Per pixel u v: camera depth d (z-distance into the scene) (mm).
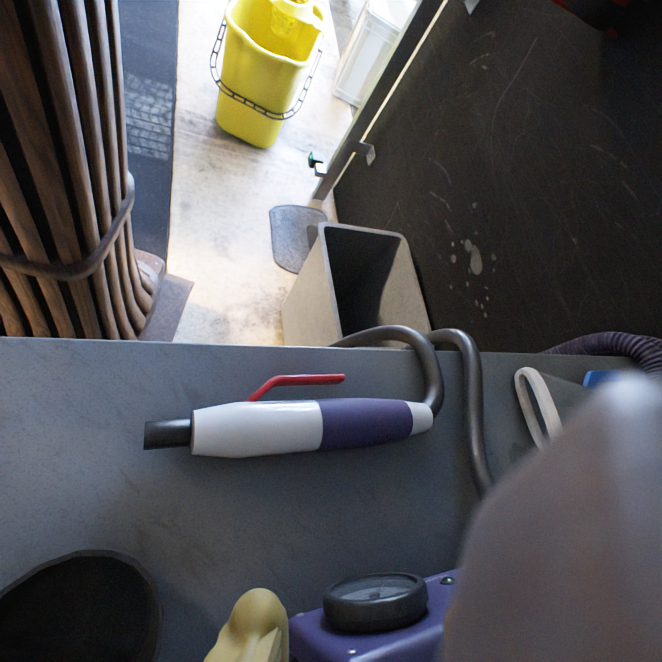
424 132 1181
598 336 595
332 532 292
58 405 253
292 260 1505
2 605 186
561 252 757
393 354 388
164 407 279
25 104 315
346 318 1405
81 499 239
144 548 241
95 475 246
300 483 297
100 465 249
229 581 253
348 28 2478
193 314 1255
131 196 591
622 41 689
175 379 291
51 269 500
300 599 265
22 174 398
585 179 724
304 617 200
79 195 430
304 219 1621
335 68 2223
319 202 1713
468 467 369
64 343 270
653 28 649
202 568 249
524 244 834
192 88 1677
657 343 565
